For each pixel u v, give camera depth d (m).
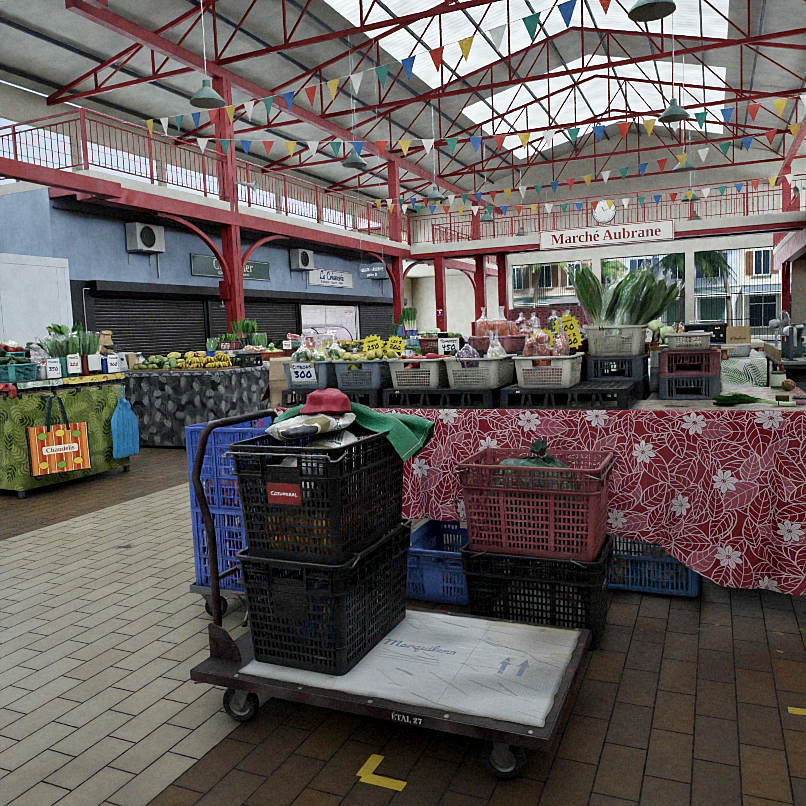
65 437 5.838
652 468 3.081
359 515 2.250
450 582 3.399
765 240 32.407
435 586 3.260
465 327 38.596
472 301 38.285
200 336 16.894
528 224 36.653
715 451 2.993
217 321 17.470
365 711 2.020
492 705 1.974
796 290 32.119
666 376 3.461
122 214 14.540
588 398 3.580
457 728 1.908
